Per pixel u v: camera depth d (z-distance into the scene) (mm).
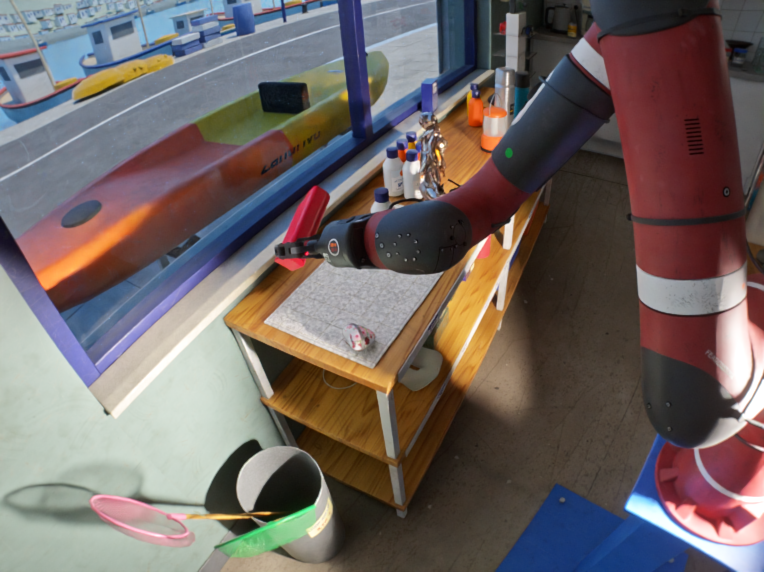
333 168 1395
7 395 543
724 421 324
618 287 2078
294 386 1228
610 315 1937
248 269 1035
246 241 1127
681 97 268
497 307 1854
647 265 337
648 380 373
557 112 495
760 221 1845
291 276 1102
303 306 1008
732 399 317
